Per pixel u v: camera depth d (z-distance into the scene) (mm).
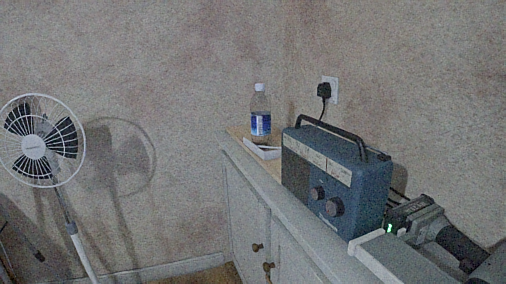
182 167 1212
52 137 796
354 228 449
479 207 422
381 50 618
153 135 1123
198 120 1170
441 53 461
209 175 1270
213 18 1052
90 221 1136
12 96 865
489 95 381
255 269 970
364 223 454
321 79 895
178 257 1359
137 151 1119
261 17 1115
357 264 423
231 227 1273
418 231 409
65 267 1156
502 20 326
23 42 822
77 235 913
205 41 1072
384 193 449
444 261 394
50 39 860
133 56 995
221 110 1191
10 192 963
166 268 1335
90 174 1075
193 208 1297
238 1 1061
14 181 958
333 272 413
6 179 942
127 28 953
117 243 1216
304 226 539
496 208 387
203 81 1124
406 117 582
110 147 1073
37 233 1058
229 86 1168
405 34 537
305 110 1032
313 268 521
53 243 1100
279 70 1187
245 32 1115
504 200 371
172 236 1307
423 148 547
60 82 924
